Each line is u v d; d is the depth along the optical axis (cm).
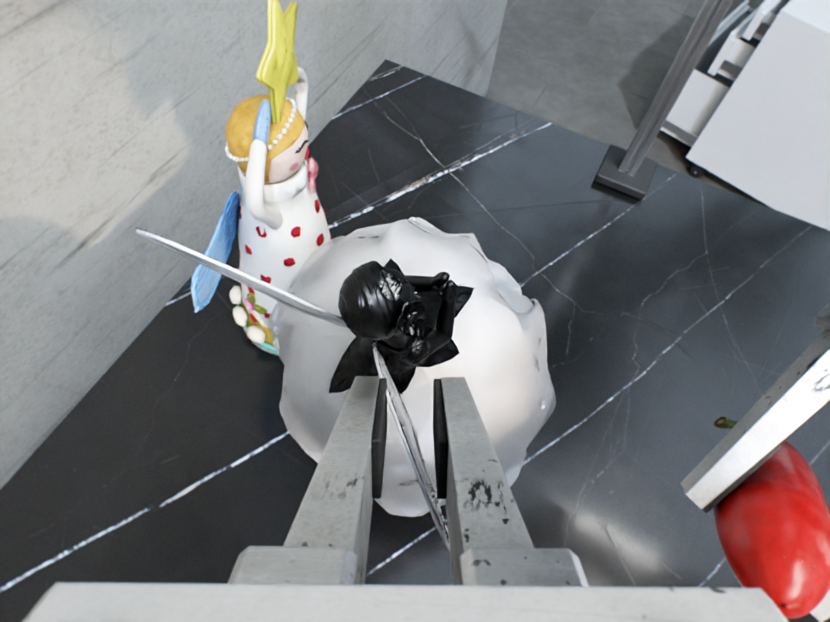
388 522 45.6
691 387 53.8
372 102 71.6
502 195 64.9
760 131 157.8
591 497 47.8
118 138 61.7
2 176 51.8
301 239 42.5
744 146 163.4
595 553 45.5
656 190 67.0
